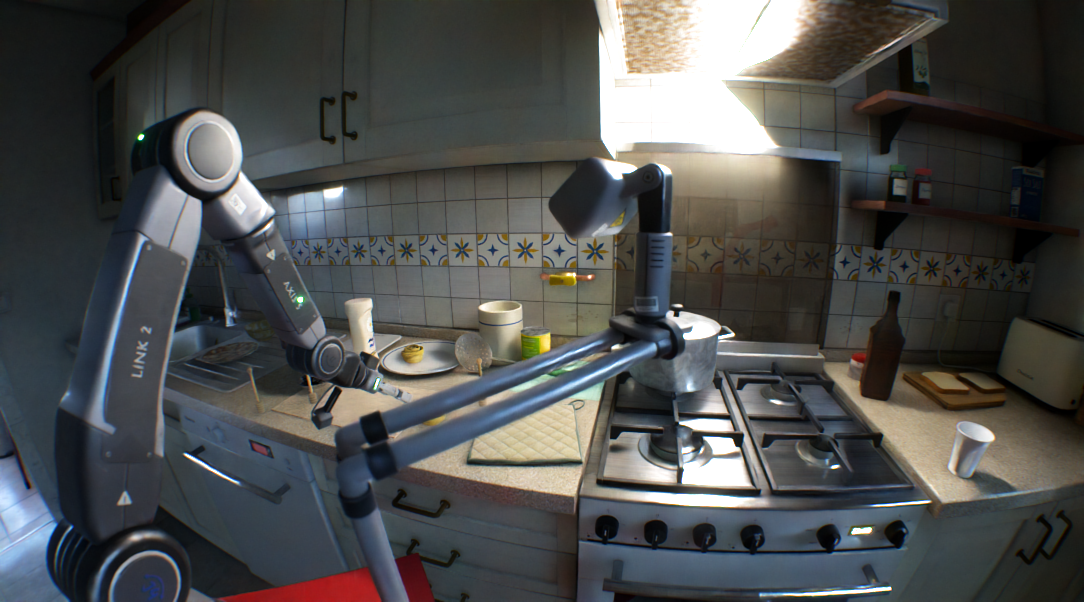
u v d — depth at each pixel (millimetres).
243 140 882
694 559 551
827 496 502
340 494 213
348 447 247
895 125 731
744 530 517
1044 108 617
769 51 670
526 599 695
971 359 850
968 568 459
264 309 385
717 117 906
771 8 488
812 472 564
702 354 781
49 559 134
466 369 1008
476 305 1190
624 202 348
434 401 279
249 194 317
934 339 883
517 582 685
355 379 513
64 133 981
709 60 766
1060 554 392
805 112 846
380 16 718
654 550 564
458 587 746
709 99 899
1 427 1204
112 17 1033
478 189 1099
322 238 1275
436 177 1119
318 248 1286
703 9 535
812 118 845
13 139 758
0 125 688
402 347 1116
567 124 695
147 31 894
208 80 868
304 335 413
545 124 704
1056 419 508
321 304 1343
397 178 1149
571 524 611
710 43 672
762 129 886
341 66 764
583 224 329
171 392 797
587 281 1092
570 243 1077
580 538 657
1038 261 723
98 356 178
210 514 1015
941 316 862
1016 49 608
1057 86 556
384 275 1243
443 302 1214
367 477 214
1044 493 357
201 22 829
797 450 626
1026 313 772
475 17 677
